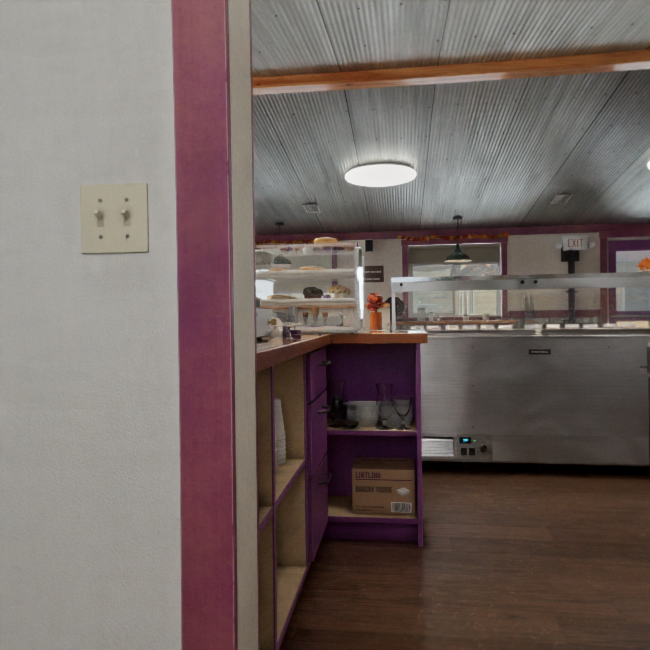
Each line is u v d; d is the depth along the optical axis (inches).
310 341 84.59
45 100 41.93
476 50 164.67
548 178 271.27
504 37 155.31
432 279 170.32
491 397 156.07
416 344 107.99
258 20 139.48
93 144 41.55
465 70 175.81
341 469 123.01
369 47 159.31
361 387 122.30
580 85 189.86
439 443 158.02
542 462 155.50
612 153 243.06
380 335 107.56
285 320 187.89
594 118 212.88
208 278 39.95
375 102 200.46
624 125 218.33
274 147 237.17
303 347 78.55
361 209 316.27
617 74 183.88
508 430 155.66
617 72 182.82
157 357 41.19
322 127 219.22
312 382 90.03
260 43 154.04
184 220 40.10
